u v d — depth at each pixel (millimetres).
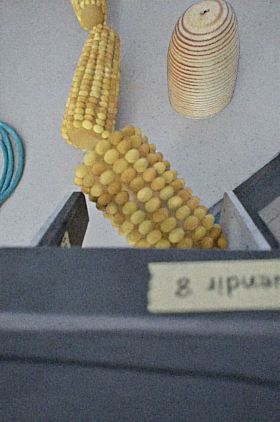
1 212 253
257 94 239
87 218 139
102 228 227
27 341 54
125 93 271
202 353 50
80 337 54
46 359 50
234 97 243
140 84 270
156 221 120
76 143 233
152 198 120
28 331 56
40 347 53
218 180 220
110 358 50
